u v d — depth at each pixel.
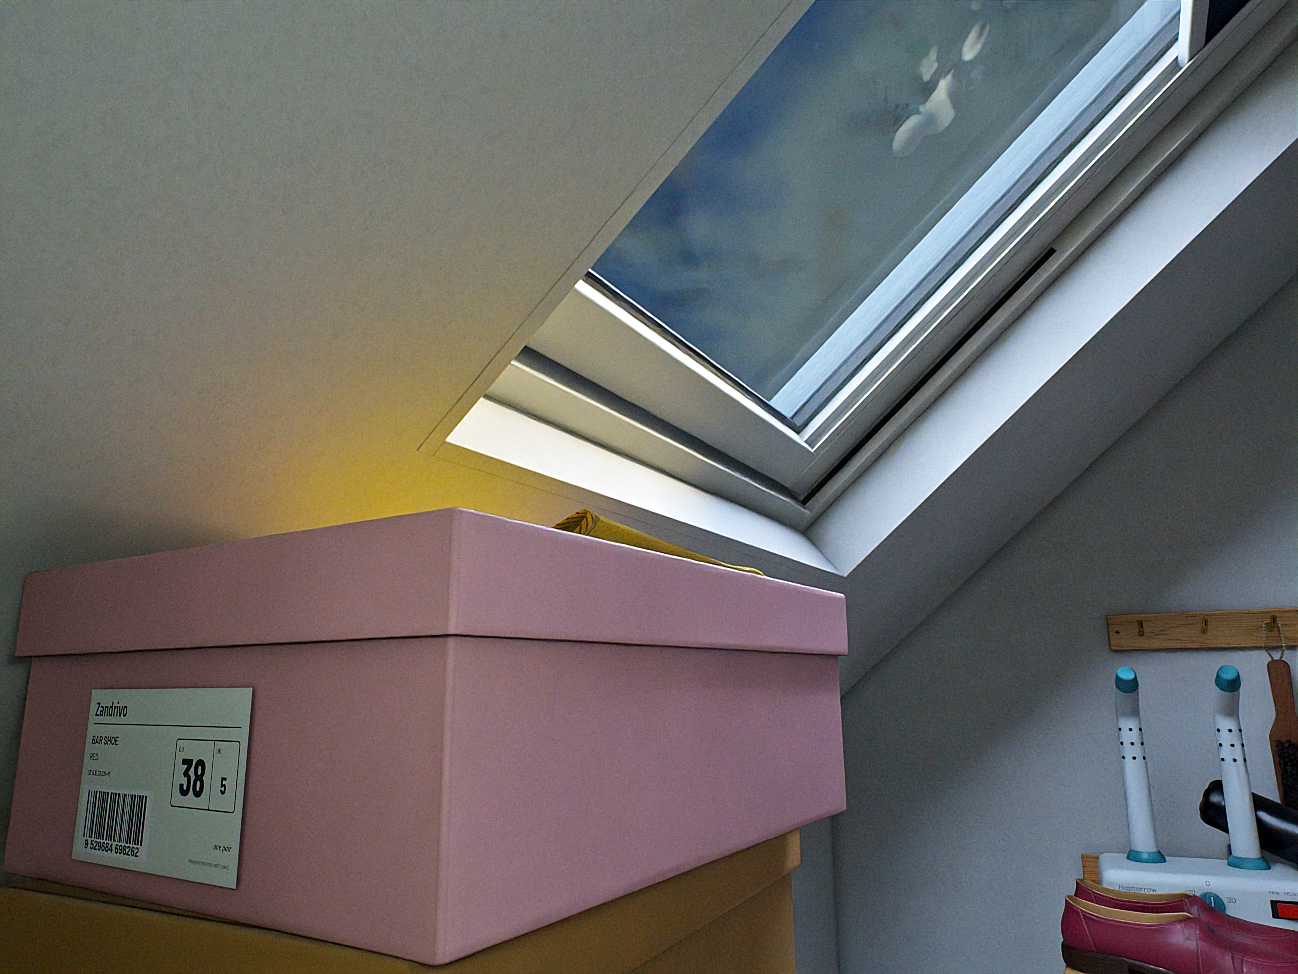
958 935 1.526
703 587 0.344
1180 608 1.456
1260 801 1.233
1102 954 0.999
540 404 0.634
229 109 0.290
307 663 0.259
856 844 1.636
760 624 0.385
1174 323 1.214
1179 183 1.014
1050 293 1.061
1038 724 1.526
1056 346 1.046
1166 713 1.438
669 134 0.413
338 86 0.306
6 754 0.440
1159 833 1.413
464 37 0.320
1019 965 1.473
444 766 0.225
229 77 0.283
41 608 0.341
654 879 0.298
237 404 0.374
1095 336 1.035
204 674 0.285
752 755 0.374
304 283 0.353
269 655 0.269
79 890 0.298
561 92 0.362
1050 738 1.513
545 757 0.257
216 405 0.368
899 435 1.118
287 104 0.300
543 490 0.561
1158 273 1.009
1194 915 1.060
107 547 0.387
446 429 0.464
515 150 0.368
